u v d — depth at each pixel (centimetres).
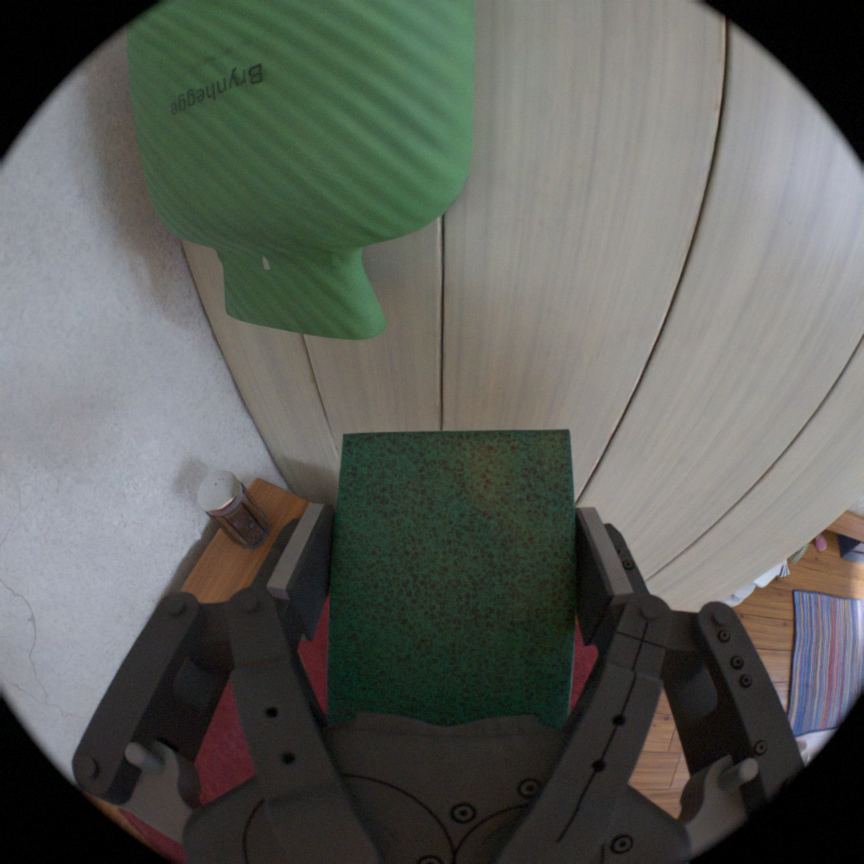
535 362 20.2
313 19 6.0
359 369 26.2
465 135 9.8
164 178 12.2
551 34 7.8
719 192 9.7
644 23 5.7
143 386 24.6
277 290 16.8
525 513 10.0
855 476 13.4
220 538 34.1
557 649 8.5
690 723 5.1
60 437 17.5
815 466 15.1
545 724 7.7
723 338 14.0
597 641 7.8
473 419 25.5
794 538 19.8
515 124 11.5
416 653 9.0
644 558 29.8
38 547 15.7
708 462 19.5
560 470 10.3
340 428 32.9
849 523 83.4
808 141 5.4
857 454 12.5
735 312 12.8
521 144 12.1
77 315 16.8
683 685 6.2
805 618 86.6
